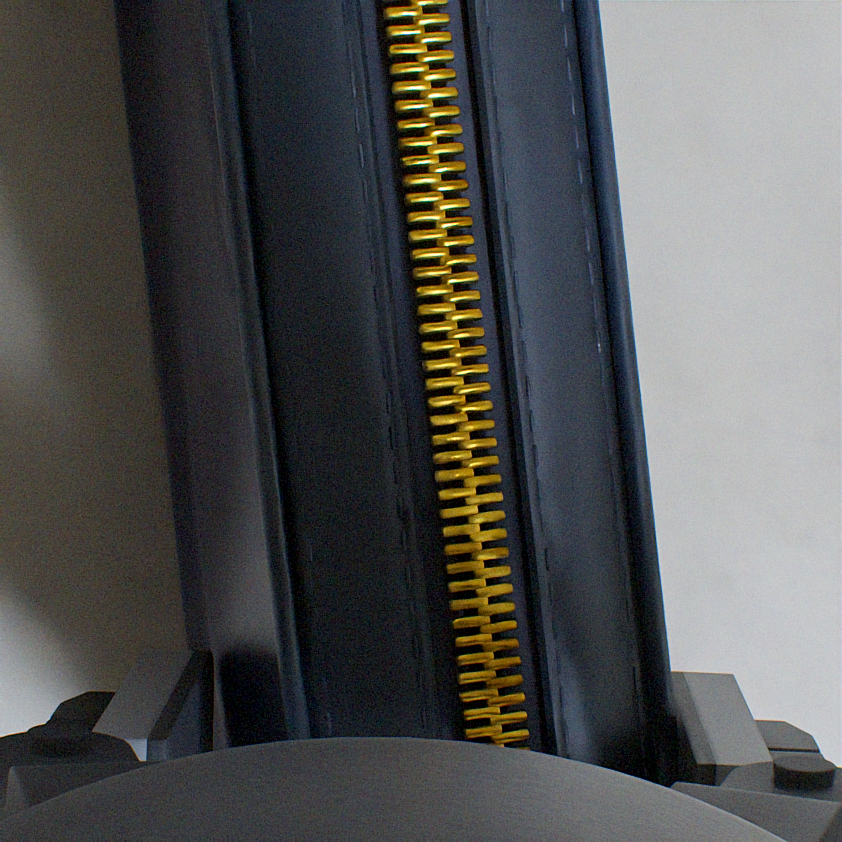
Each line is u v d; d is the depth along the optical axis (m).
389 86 0.204
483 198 0.206
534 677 0.207
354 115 0.201
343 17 0.201
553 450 0.205
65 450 0.256
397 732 0.202
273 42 0.201
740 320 0.274
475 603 0.203
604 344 0.210
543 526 0.205
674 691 0.219
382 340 0.202
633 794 0.097
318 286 0.201
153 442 0.258
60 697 0.256
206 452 0.226
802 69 0.275
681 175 0.272
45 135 0.255
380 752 0.098
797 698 0.276
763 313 0.274
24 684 0.255
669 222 0.272
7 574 0.254
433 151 0.202
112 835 0.091
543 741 0.207
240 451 0.211
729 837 0.096
